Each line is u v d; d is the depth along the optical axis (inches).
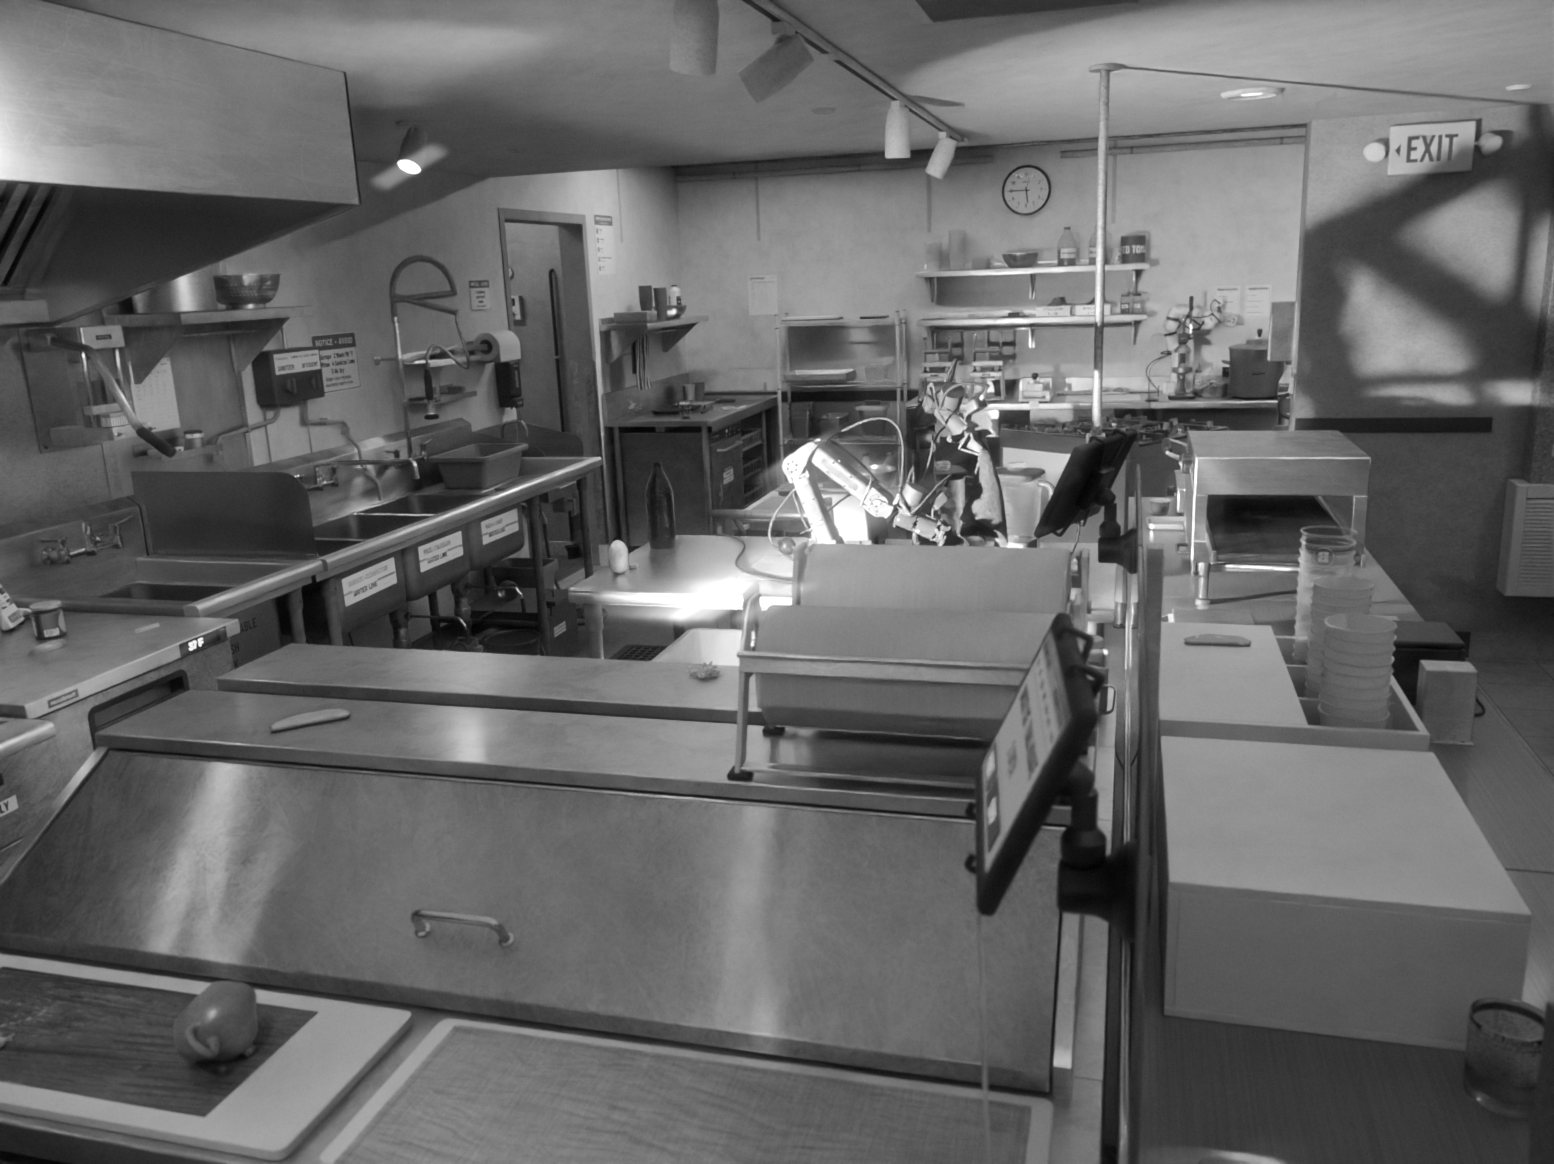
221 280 164.45
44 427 145.98
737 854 60.57
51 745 104.21
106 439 142.74
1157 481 233.82
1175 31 116.79
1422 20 116.21
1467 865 55.53
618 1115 49.26
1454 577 210.49
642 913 58.88
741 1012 54.15
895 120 151.55
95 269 133.40
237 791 69.41
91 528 147.44
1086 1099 49.93
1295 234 306.85
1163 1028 55.93
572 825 63.63
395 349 215.77
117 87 93.61
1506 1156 47.24
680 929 57.86
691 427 309.09
